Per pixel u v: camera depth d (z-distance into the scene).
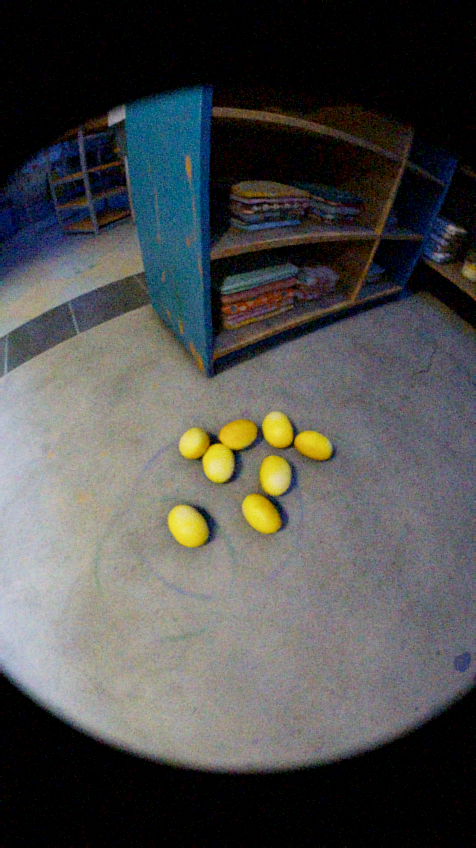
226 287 0.561
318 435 0.546
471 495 0.556
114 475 0.532
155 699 0.305
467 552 0.476
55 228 1.531
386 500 0.544
